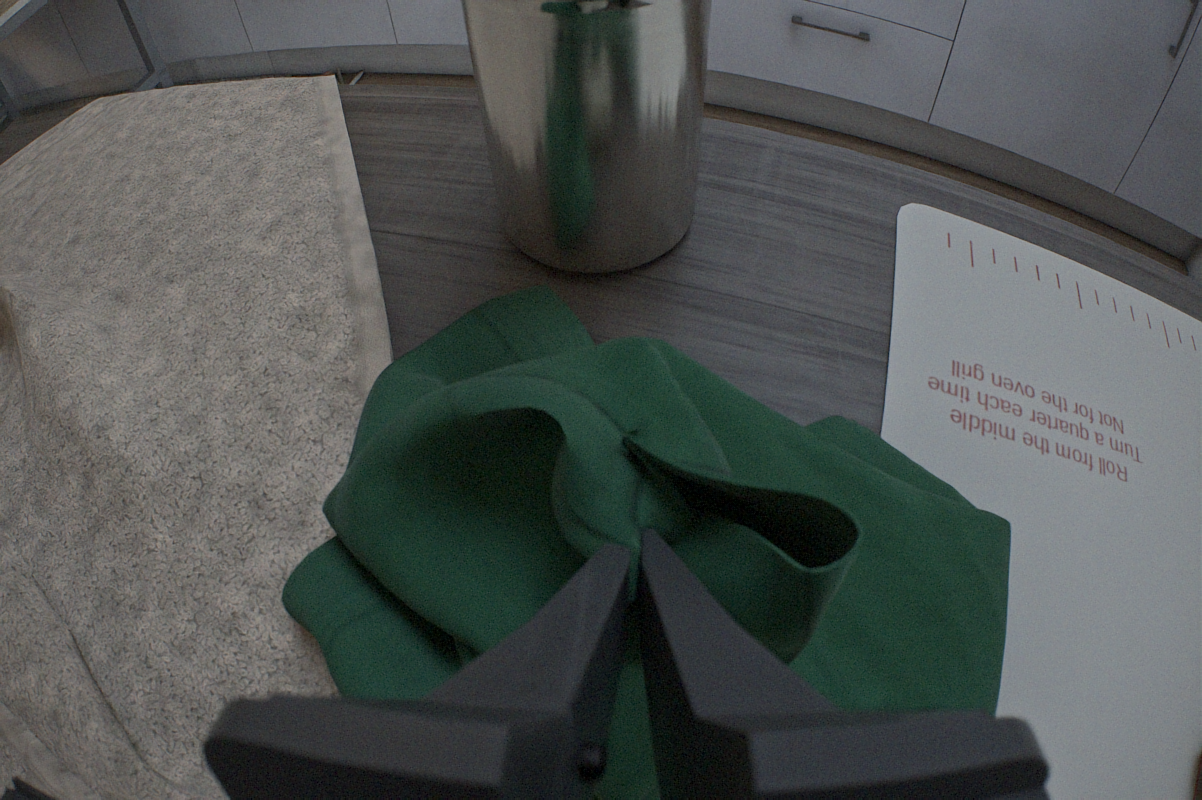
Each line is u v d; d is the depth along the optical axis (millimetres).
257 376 195
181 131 276
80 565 163
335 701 52
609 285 212
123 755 117
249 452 182
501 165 187
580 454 116
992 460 176
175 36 1765
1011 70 1221
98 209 252
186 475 175
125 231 239
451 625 133
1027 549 162
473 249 222
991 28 1153
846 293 208
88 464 170
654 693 98
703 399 141
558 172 175
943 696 131
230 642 154
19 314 186
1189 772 119
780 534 132
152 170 261
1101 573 155
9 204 272
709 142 248
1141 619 147
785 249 218
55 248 241
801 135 1644
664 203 193
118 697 144
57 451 175
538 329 191
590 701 84
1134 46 983
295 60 1895
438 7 1565
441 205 234
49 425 176
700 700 71
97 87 2125
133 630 154
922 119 1455
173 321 210
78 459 171
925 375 191
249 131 266
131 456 171
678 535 125
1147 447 175
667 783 87
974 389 188
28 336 182
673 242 213
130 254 231
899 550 143
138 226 240
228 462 180
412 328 207
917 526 144
